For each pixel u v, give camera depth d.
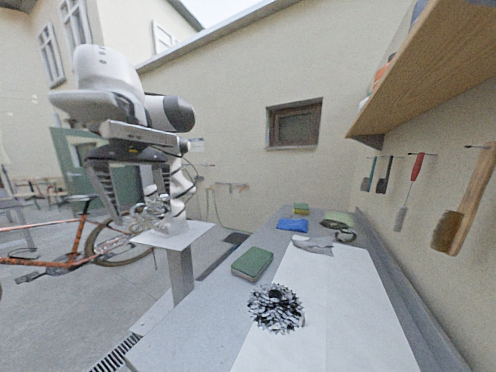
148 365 0.257
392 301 0.377
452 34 0.180
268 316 0.330
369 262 0.524
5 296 1.143
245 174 2.057
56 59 3.689
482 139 0.276
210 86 2.026
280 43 1.559
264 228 0.797
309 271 0.480
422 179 0.434
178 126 0.354
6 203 1.678
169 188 0.287
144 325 0.931
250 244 0.640
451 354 0.237
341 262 0.523
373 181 0.874
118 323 0.952
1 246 1.542
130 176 3.161
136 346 0.284
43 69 4.359
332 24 1.348
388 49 0.893
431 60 0.226
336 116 1.470
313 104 1.657
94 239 1.257
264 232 0.751
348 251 0.589
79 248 1.793
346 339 0.295
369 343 0.288
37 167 4.790
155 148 0.646
